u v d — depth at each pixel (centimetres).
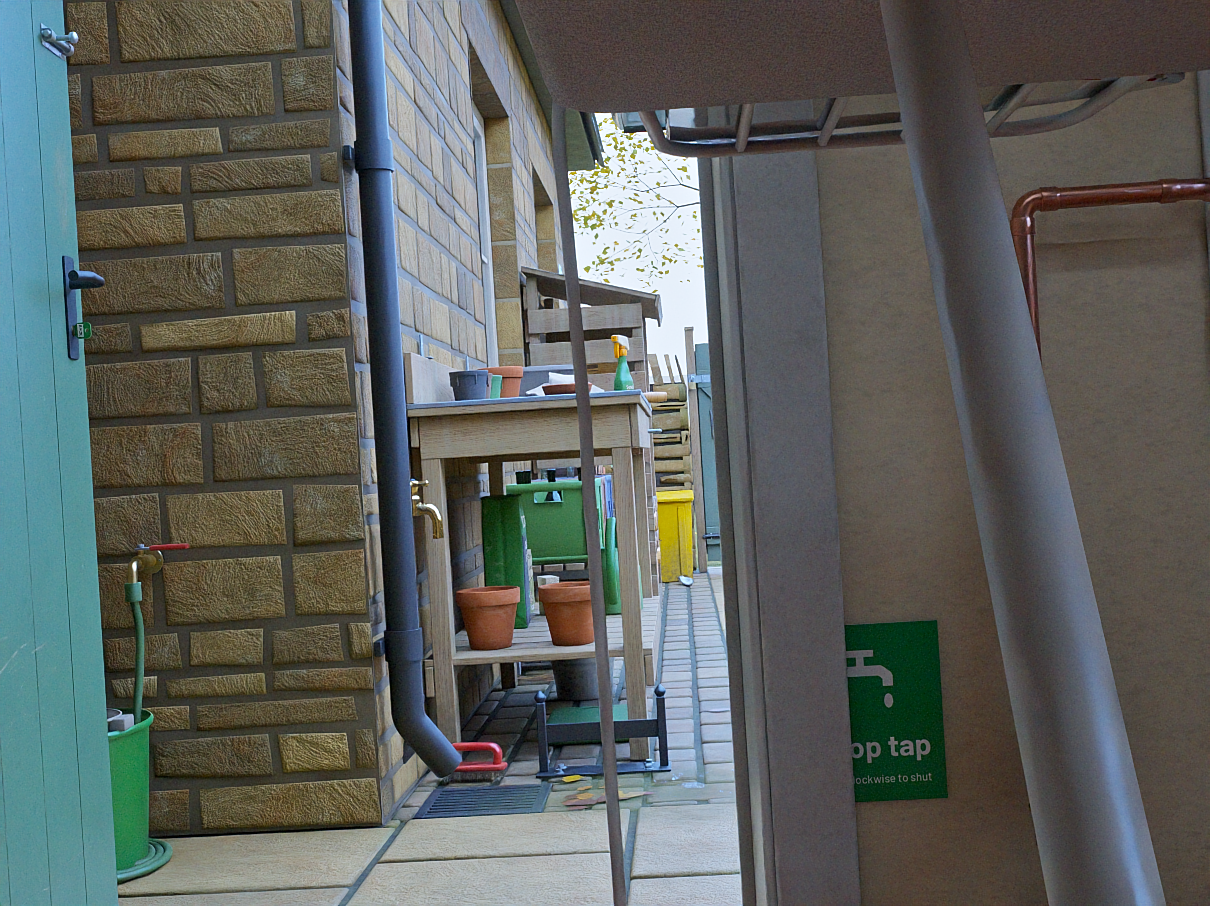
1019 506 32.7
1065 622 31.0
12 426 213.9
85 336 240.0
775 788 108.3
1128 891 27.9
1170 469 108.1
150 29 296.0
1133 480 108.3
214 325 295.6
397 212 351.8
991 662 108.8
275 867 268.5
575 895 239.8
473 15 521.4
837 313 109.2
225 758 296.0
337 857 273.0
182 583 296.3
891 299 109.0
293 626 295.5
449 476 405.5
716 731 373.5
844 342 109.2
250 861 274.0
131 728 267.9
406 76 374.7
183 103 295.7
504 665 464.5
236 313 295.7
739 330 109.6
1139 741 108.3
